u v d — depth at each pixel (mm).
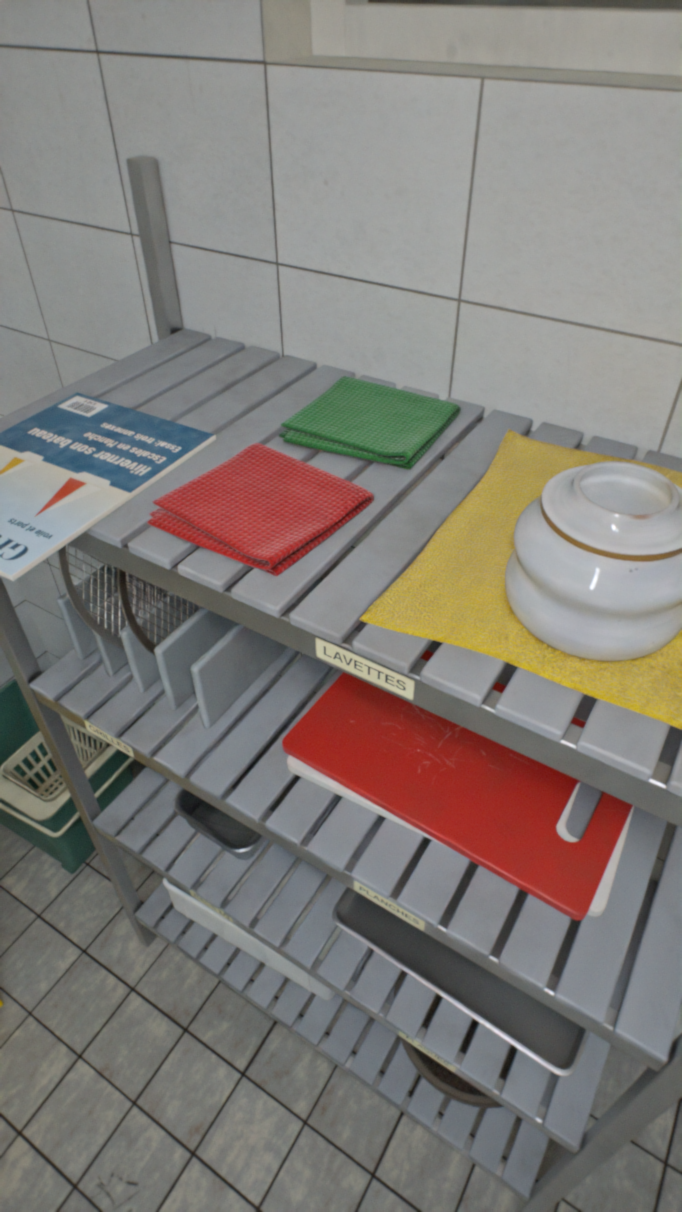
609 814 816
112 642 957
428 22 725
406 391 837
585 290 711
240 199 860
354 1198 1298
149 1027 1508
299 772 884
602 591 473
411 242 777
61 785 1751
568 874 762
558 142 650
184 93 819
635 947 1094
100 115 897
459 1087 1245
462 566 612
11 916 1685
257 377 896
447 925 764
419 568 609
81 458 738
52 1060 1464
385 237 790
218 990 1562
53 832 1565
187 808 1248
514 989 1048
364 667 562
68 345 1196
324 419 788
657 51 643
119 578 891
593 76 649
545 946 736
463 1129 1227
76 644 1015
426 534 648
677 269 657
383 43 758
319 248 841
